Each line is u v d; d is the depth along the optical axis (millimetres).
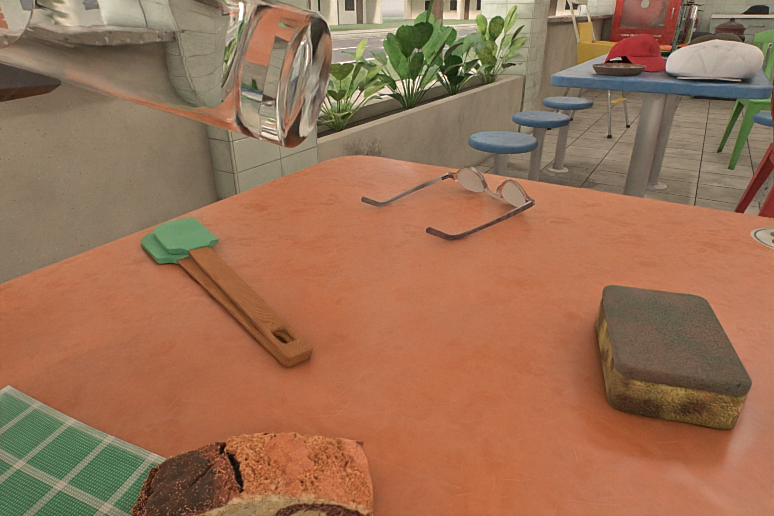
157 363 321
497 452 255
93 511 225
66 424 272
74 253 1280
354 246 480
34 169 1158
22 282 419
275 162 1696
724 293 397
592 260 451
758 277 421
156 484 215
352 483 222
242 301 372
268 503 204
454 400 290
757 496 232
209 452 224
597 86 1662
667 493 233
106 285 413
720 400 260
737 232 506
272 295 398
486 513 224
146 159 1393
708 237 495
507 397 292
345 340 343
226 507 201
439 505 228
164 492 209
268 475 211
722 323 359
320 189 634
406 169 712
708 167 3352
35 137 1145
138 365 320
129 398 292
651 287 406
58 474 243
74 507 226
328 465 222
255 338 345
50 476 242
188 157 1510
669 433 266
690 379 259
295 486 207
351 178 675
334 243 486
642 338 289
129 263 450
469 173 611
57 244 1239
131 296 397
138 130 1354
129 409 284
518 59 3842
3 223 1128
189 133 1494
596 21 6049
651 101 1867
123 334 350
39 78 145
